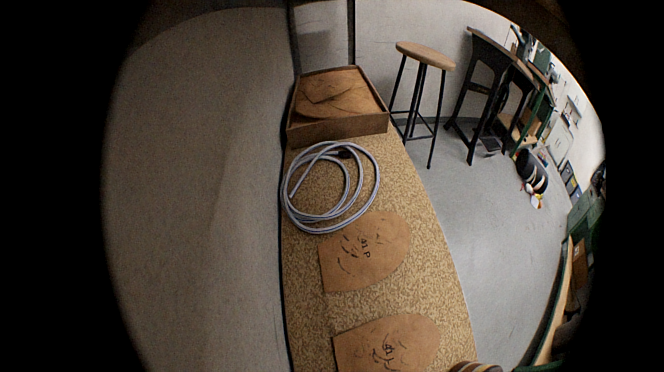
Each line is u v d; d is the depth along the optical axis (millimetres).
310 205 271
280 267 226
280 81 363
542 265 417
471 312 462
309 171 311
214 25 70
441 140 1049
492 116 1065
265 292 157
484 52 520
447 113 1112
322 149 343
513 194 780
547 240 494
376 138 360
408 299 189
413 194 280
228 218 117
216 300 72
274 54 302
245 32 142
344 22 563
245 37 146
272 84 293
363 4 508
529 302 345
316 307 187
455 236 669
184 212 59
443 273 203
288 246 232
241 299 106
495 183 838
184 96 55
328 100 387
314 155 325
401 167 314
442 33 629
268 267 184
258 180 202
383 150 339
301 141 335
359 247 229
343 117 320
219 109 109
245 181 163
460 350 132
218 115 108
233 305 91
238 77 144
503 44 583
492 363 272
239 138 154
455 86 924
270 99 279
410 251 226
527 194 770
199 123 79
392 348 151
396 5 520
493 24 485
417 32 634
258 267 157
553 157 1122
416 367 132
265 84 249
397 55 733
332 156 331
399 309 183
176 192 53
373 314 182
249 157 179
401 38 659
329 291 196
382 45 681
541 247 492
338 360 145
